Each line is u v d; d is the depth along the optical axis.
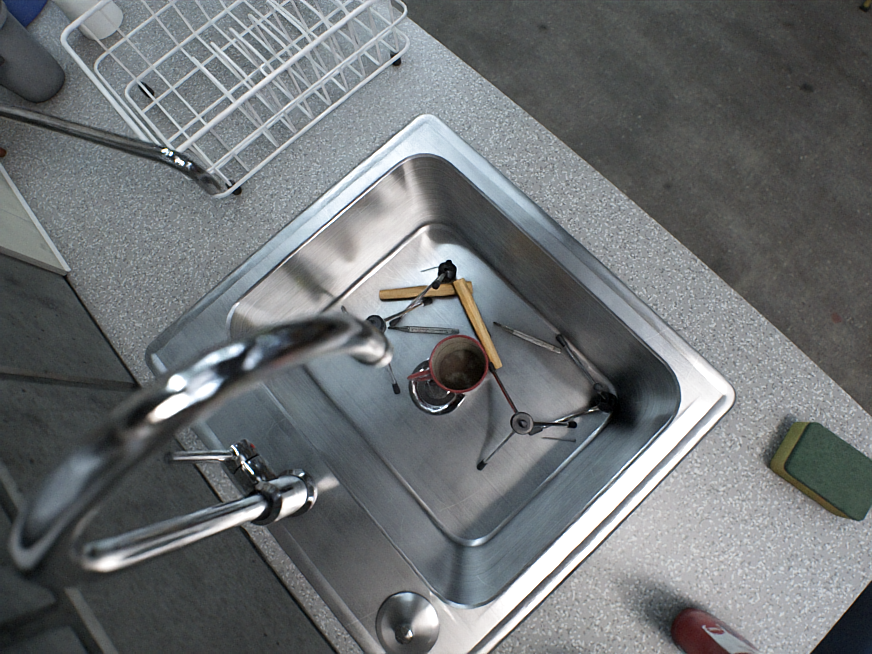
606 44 1.654
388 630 0.447
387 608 0.453
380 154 0.573
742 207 1.475
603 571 0.454
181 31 0.652
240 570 0.434
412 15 1.746
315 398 0.633
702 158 1.524
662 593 0.445
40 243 0.564
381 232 0.662
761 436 0.471
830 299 1.388
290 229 0.559
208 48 0.611
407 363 0.689
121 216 0.587
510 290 0.702
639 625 0.440
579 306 0.564
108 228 0.585
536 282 0.619
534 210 0.542
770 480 0.461
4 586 0.247
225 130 0.604
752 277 1.421
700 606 0.440
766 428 0.472
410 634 0.428
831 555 0.440
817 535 0.445
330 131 0.591
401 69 0.605
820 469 0.430
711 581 0.444
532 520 0.559
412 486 0.649
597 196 0.544
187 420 0.164
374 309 0.711
